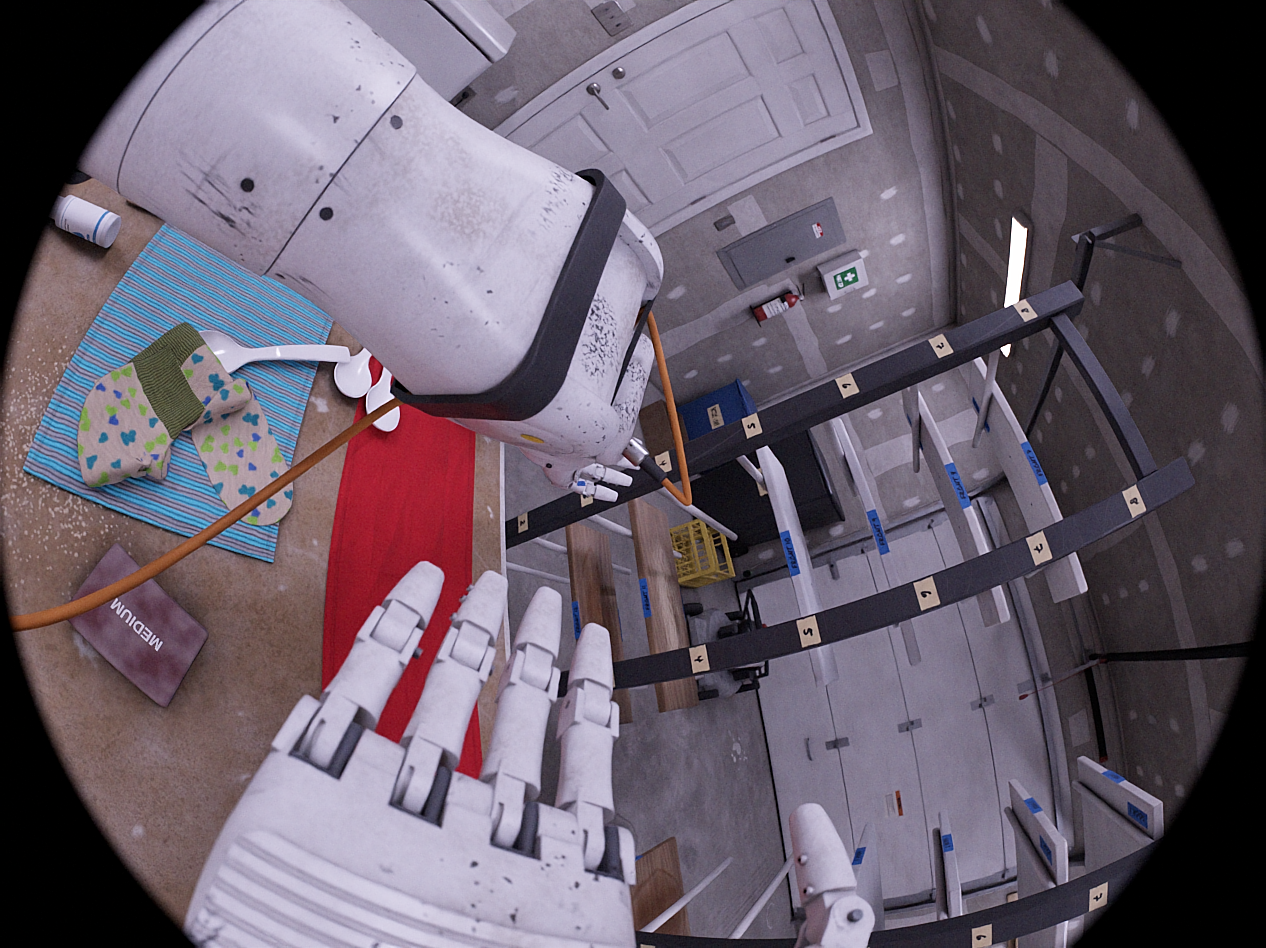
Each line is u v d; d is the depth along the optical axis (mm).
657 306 2966
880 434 3438
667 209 2317
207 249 299
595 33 1408
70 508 161
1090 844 386
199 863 147
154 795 147
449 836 63
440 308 119
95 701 139
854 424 3589
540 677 122
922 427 710
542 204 131
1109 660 1691
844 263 2650
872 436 3471
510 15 1269
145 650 177
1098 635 2016
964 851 1950
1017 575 408
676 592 1001
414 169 95
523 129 1786
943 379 3258
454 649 113
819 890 73
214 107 51
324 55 62
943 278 2870
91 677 143
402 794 70
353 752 69
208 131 54
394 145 88
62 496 157
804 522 3235
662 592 943
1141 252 777
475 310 123
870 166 2082
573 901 62
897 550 3032
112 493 194
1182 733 952
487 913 51
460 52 1013
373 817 57
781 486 843
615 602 1057
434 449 524
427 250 108
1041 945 256
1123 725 1621
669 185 2181
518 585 1604
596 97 1695
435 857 57
